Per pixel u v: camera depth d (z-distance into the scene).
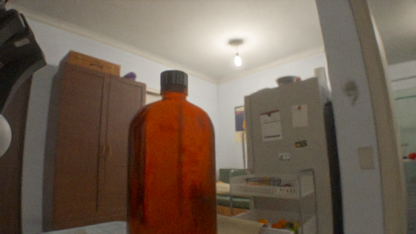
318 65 3.236
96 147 2.052
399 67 3.388
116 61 2.904
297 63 3.461
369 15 1.285
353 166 1.122
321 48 3.213
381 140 1.042
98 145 2.070
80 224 1.819
